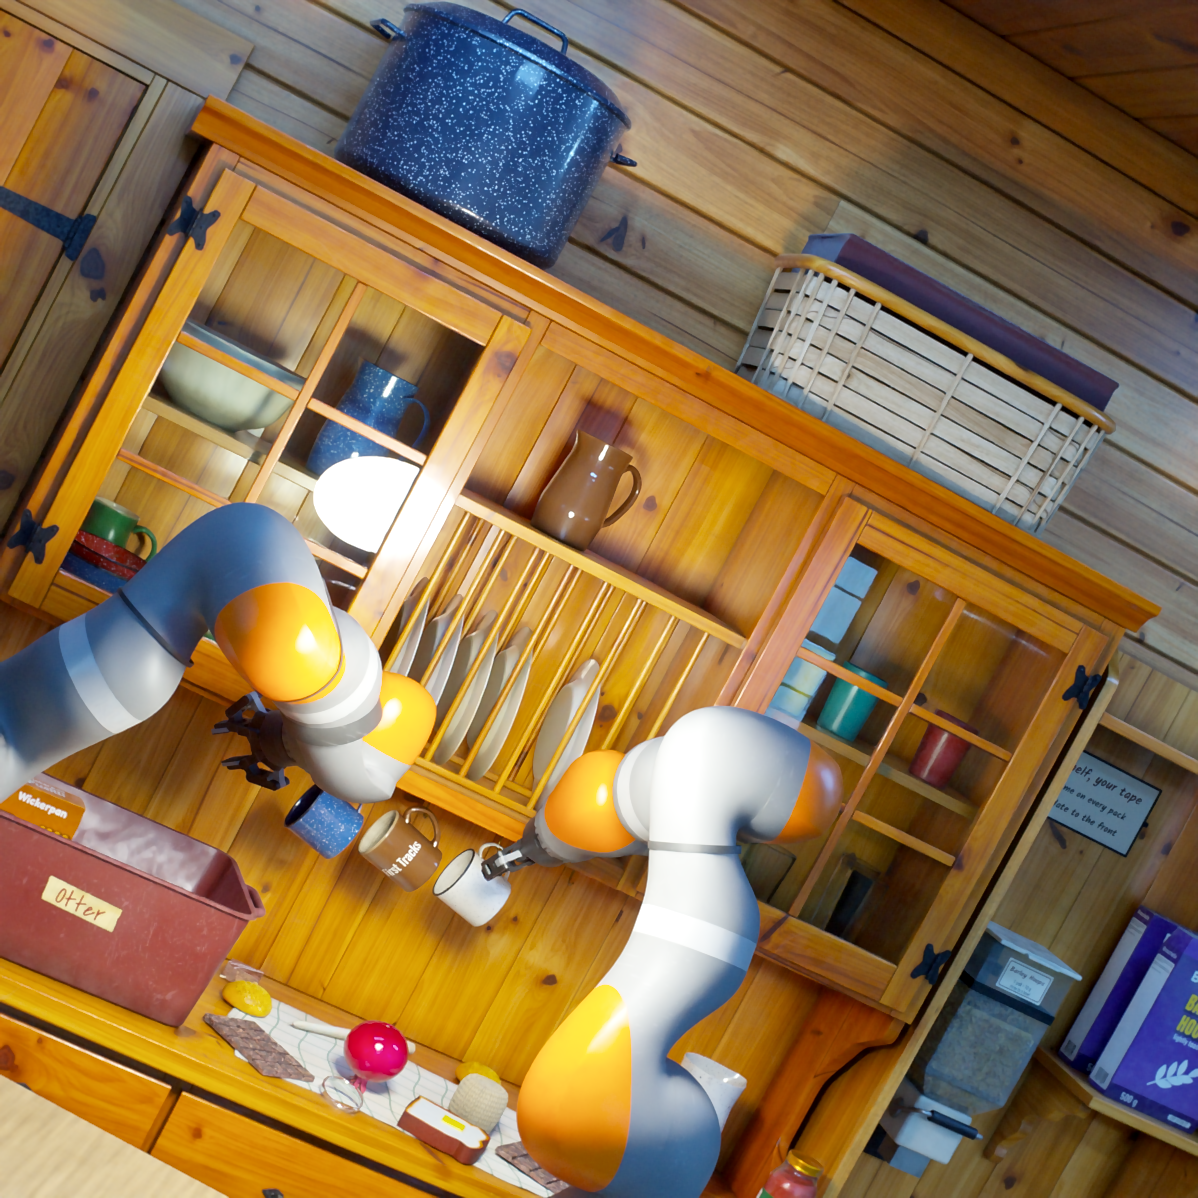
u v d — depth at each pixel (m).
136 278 3.394
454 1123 3.282
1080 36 3.365
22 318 3.372
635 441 3.594
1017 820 3.503
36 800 3.202
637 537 3.621
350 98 3.432
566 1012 3.734
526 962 3.705
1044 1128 3.947
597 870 3.381
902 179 3.624
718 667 3.454
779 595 3.365
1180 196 3.702
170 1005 3.145
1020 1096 3.906
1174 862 3.908
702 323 3.600
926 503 3.370
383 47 3.429
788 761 2.632
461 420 3.207
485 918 3.383
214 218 3.090
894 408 3.346
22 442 3.403
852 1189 3.893
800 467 3.338
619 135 3.268
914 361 3.338
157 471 3.138
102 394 3.122
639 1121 2.520
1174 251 3.736
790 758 2.635
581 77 3.156
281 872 3.599
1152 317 3.748
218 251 3.100
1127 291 3.731
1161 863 3.903
